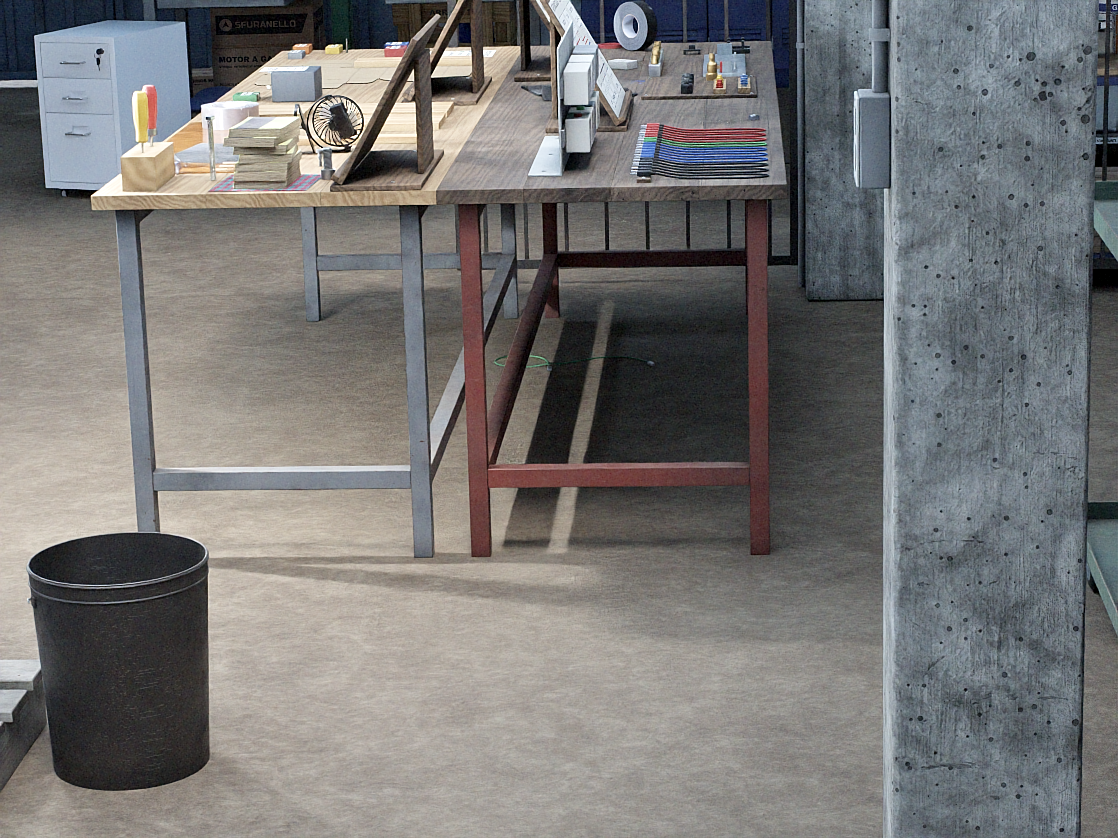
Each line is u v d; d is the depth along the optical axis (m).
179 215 9.699
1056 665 3.563
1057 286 3.437
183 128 6.343
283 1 10.532
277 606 5.383
